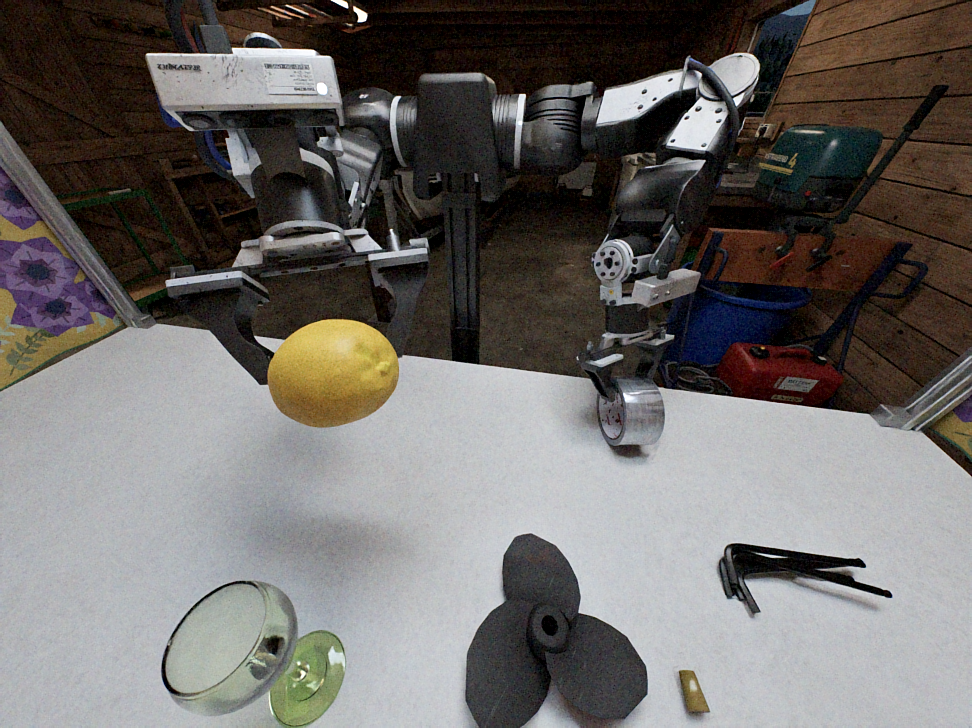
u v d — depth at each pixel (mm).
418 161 506
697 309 1636
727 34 2823
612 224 432
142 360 669
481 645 280
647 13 3793
